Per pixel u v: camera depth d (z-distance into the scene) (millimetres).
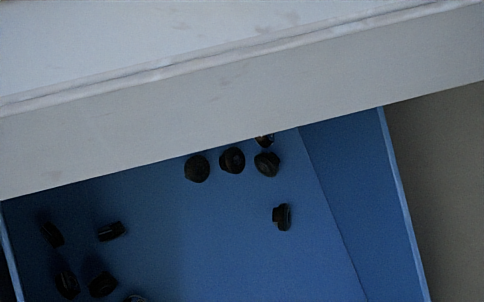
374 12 306
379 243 615
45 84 295
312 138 689
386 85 325
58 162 312
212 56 299
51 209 690
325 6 306
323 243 679
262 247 678
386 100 331
